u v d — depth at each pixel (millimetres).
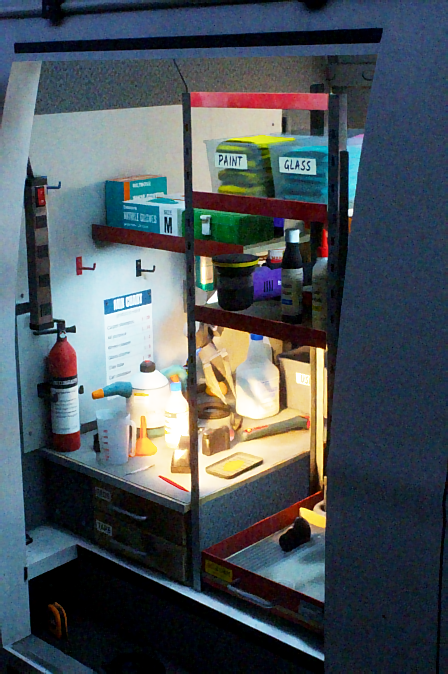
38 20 2738
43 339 3206
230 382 3222
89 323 3332
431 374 1872
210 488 2922
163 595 2917
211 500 2897
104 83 3254
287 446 3219
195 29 2335
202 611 2812
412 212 1904
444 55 1890
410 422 1905
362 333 1973
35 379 3203
